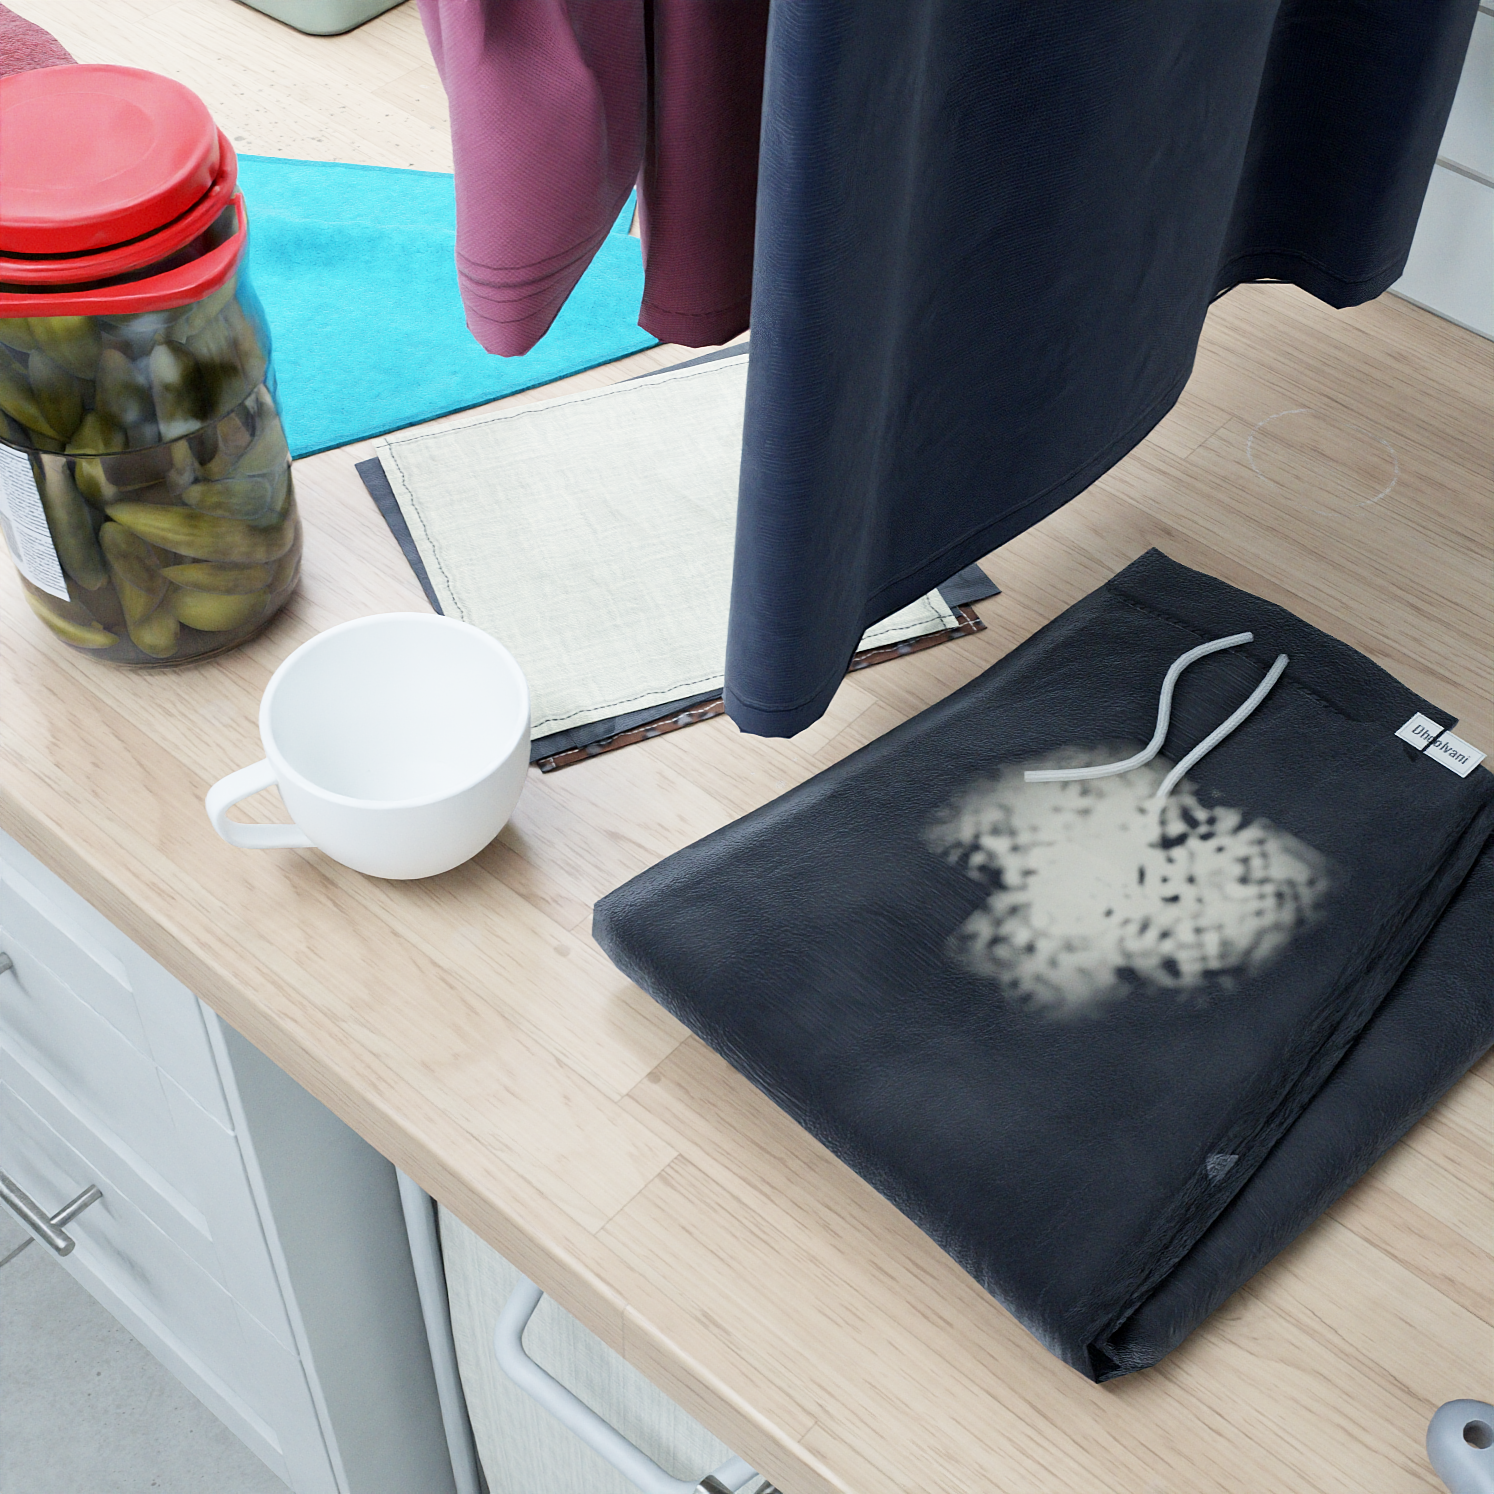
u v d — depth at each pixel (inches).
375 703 32.25
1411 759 31.65
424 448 37.79
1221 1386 26.51
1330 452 38.57
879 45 22.60
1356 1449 25.99
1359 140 34.84
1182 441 38.67
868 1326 26.96
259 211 41.52
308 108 45.38
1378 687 32.55
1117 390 32.40
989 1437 26.01
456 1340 48.40
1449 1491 25.66
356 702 32.09
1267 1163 27.83
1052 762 31.52
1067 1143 27.20
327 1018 29.88
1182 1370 26.65
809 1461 25.78
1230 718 31.69
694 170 27.79
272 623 35.04
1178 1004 28.77
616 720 33.60
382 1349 50.23
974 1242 26.37
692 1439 42.11
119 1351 65.16
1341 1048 28.78
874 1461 25.77
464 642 31.42
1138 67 27.21
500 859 31.85
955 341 28.82
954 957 29.04
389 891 31.40
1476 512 37.58
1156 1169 27.28
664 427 38.32
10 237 28.14
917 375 28.64
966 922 29.50
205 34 47.32
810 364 25.08
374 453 37.93
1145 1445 25.98
